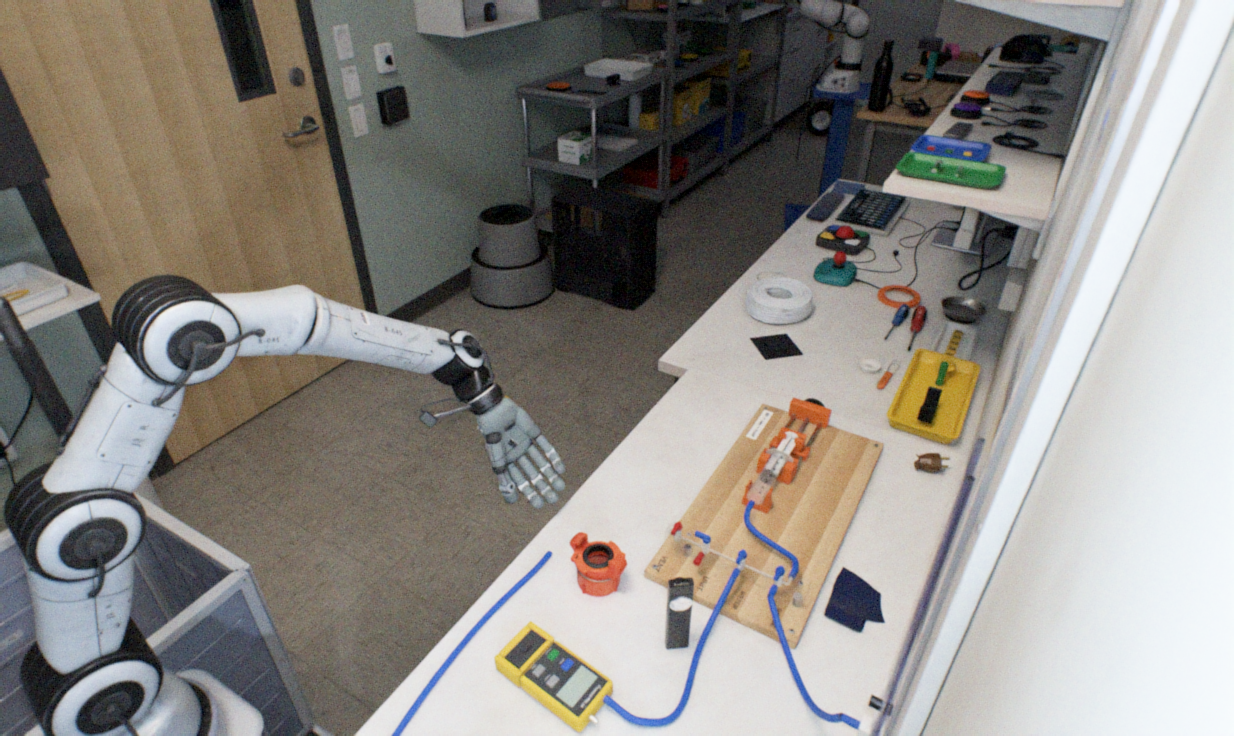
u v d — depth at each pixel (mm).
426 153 3080
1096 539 224
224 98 2256
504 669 981
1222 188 214
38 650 880
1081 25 1070
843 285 1986
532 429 1239
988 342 1745
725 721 939
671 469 1345
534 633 1018
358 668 1834
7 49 1763
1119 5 964
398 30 2769
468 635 1039
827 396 1566
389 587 2046
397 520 2262
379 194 2922
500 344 3128
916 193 1220
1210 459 152
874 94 2879
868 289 1977
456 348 1142
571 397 2800
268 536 2211
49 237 1955
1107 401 277
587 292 3440
